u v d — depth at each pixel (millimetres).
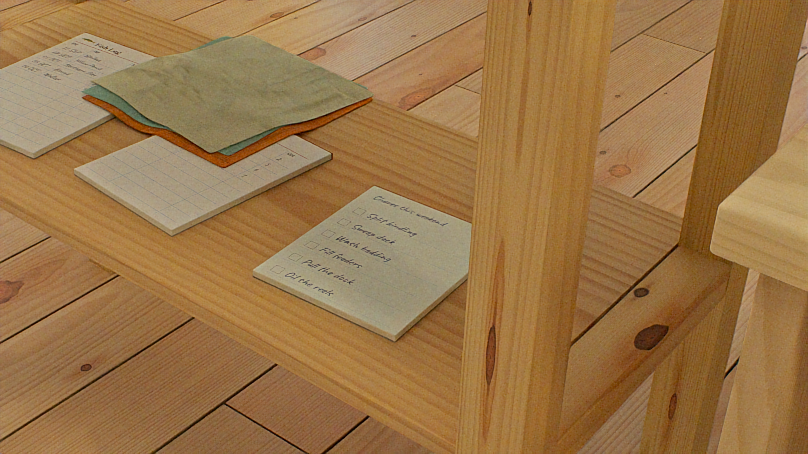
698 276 866
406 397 744
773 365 502
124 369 1310
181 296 833
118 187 937
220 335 1366
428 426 722
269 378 1304
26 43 1178
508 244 605
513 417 659
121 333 1364
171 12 2161
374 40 2079
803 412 565
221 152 985
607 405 764
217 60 1147
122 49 1156
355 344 788
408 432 734
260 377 1306
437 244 880
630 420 1262
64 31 1205
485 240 614
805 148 515
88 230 895
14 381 1288
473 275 631
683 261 882
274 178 955
